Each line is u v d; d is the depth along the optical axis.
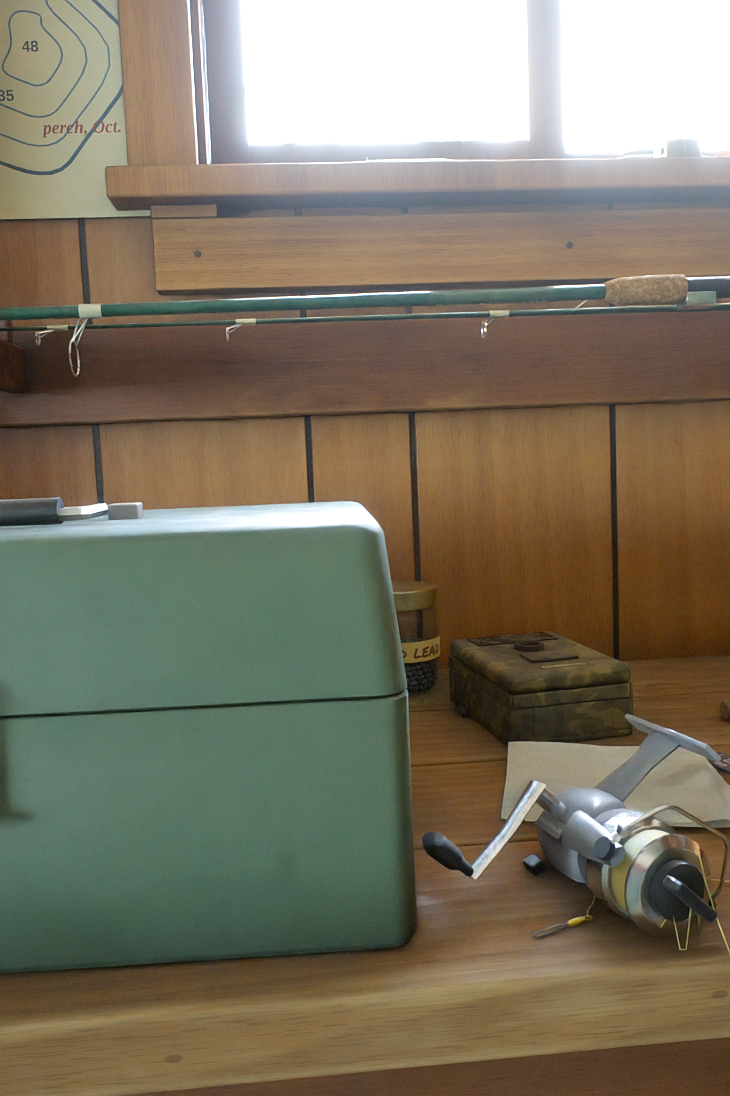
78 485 0.844
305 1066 0.361
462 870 0.413
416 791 0.574
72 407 0.813
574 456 0.881
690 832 0.496
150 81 0.801
